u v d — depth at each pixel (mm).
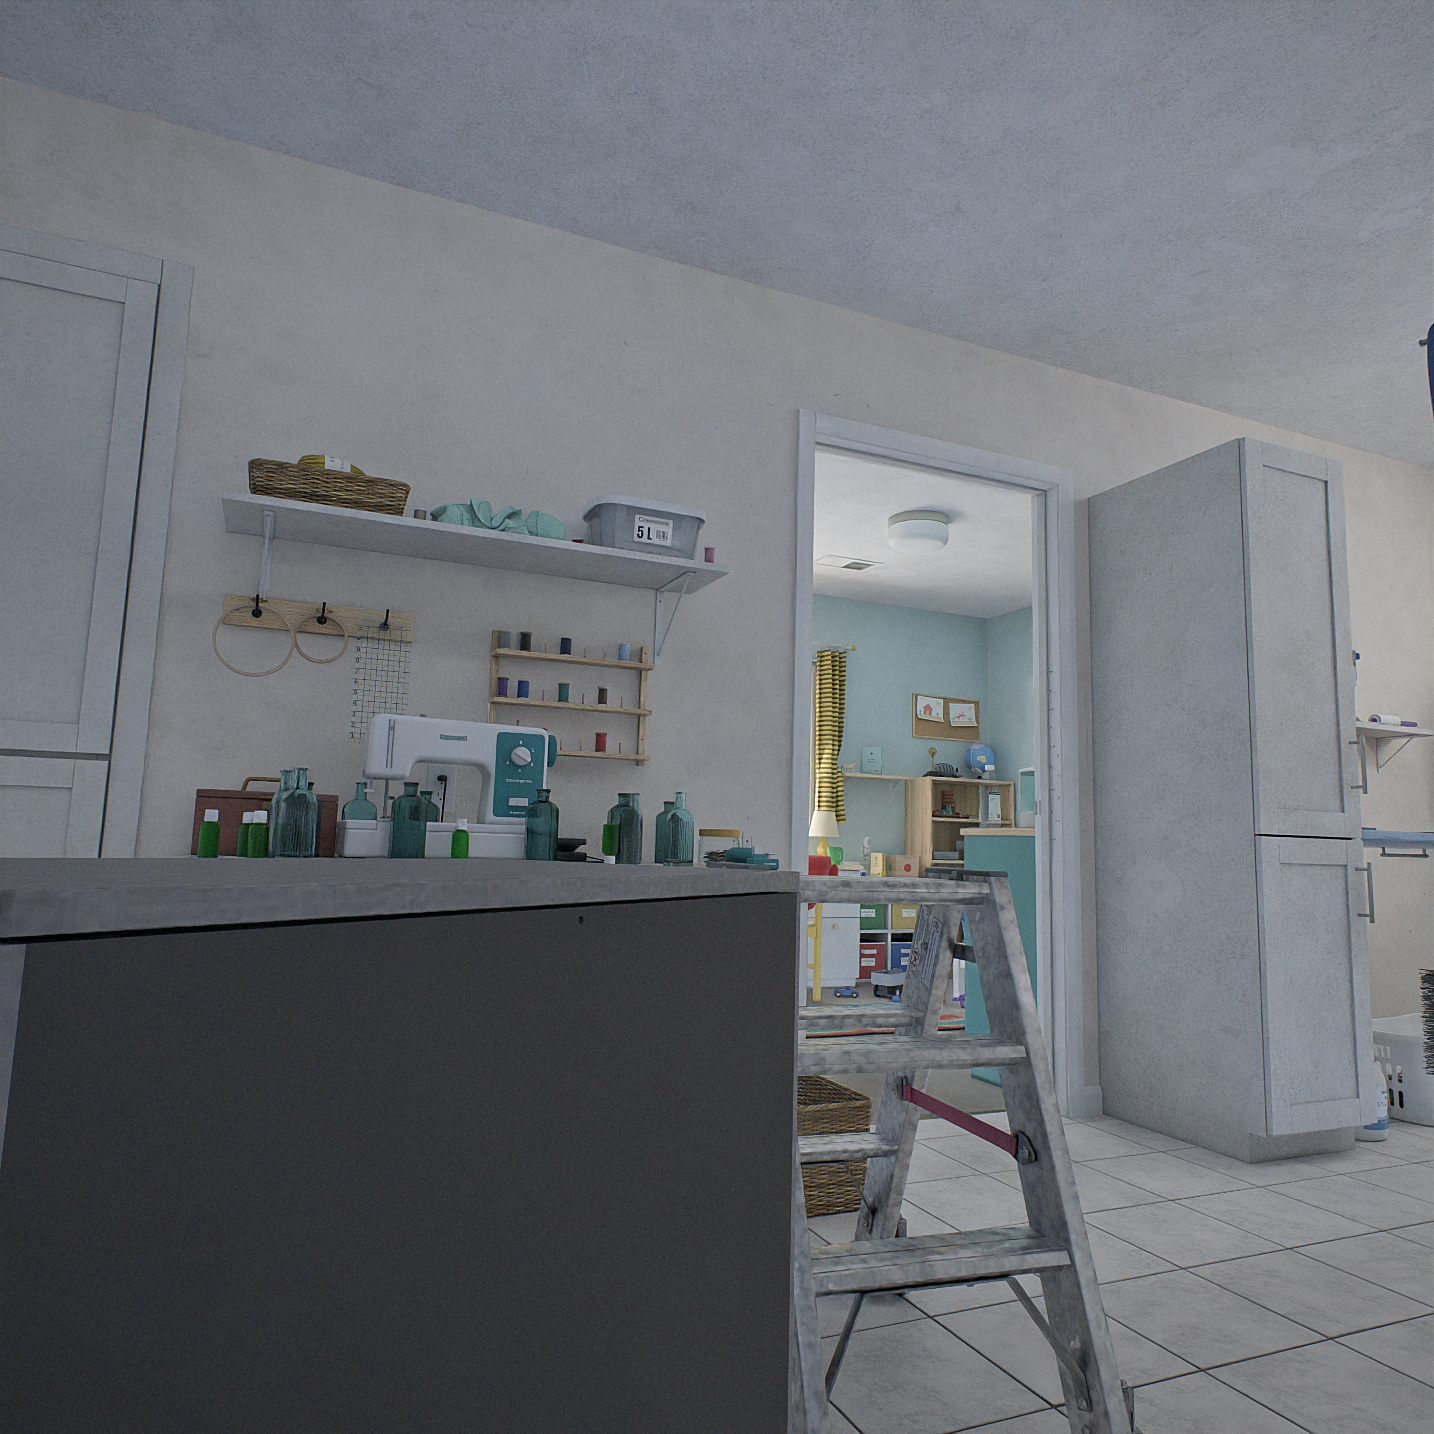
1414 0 1938
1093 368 3435
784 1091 1016
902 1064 1387
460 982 625
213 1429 474
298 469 2171
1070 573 3339
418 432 2531
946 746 6895
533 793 2164
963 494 4684
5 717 2108
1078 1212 1337
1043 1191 1374
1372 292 2931
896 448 3115
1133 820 3136
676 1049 841
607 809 2626
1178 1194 2429
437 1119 604
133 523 2245
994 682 7035
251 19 2063
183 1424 461
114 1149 439
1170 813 3010
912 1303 1808
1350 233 2659
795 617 2902
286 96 2275
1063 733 3263
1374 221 2606
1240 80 2148
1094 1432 1250
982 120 2286
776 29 2048
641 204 2622
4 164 2226
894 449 3119
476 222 2651
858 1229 1878
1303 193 2505
